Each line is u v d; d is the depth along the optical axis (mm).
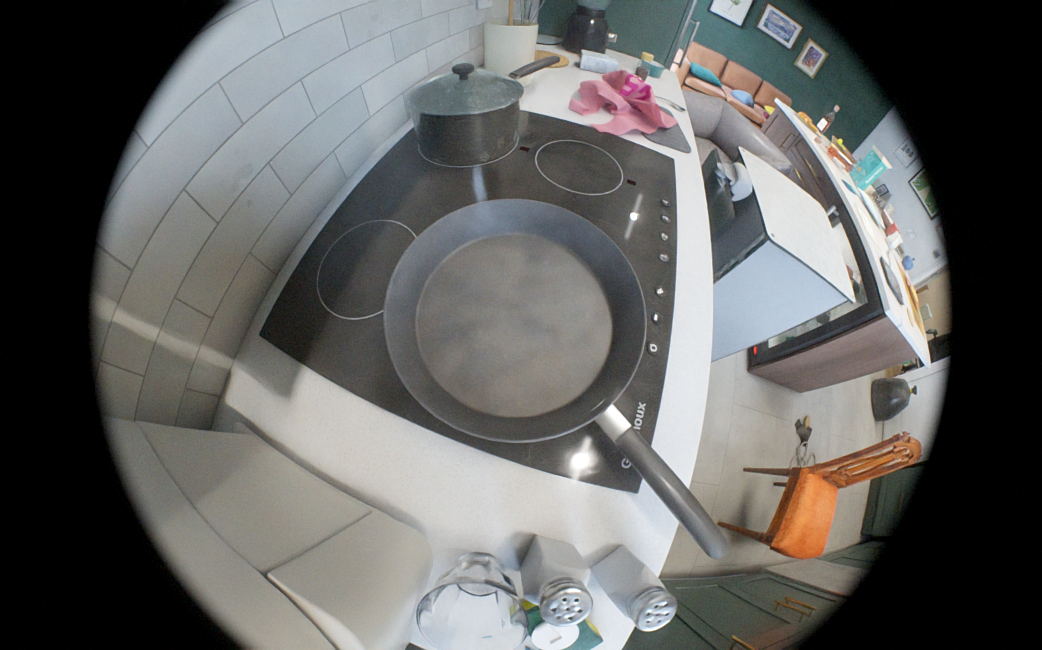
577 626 166
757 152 1088
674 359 304
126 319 92
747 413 1173
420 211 352
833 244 511
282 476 172
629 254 347
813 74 1389
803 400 1209
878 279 483
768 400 1204
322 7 148
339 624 61
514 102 321
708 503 998
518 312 300
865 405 1202
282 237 298
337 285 305
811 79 1473
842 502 908
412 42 331
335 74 243
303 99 223
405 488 236
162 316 140
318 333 281
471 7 392
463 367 275
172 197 118
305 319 285
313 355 271
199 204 155
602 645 170
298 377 265
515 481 248
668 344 305
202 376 206
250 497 115
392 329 250
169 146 91
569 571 163
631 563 186
